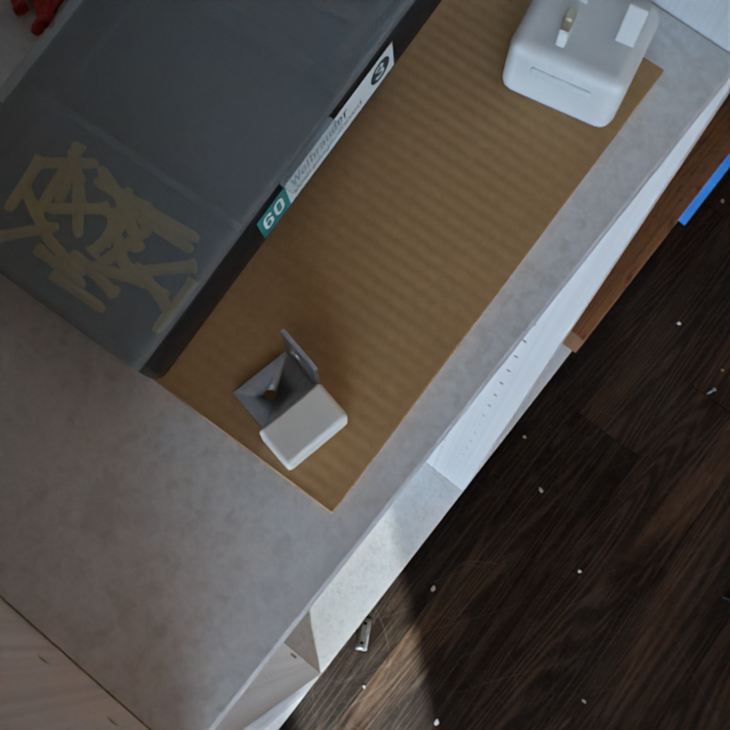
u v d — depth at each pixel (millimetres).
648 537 1720
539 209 415
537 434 1769
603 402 1783
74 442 395
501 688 1658
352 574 1612
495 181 419
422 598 1697
